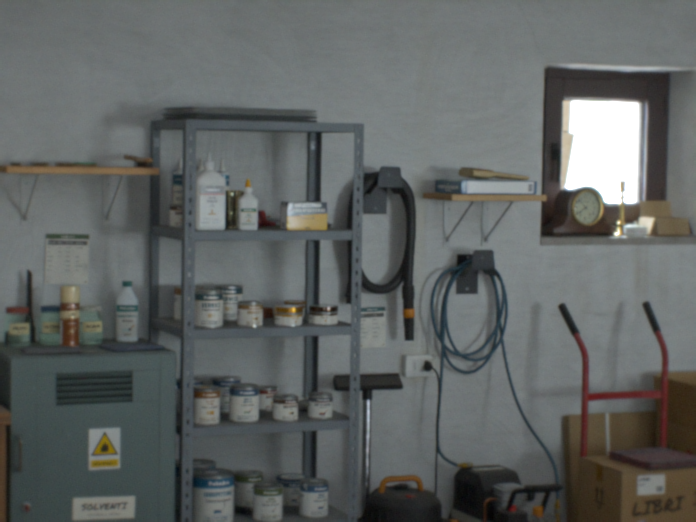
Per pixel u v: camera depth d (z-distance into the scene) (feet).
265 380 19.577
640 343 21.505
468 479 19.994
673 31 21.385
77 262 18.611
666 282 21.596
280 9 19.357
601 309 21.244
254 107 19.308
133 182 18.819
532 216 20.779
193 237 17.649
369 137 19.886
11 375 16.971
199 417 17.953
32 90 18.312
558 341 21.037
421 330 20.313
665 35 21.340
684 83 22.237
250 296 19.438
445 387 20.481
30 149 18.354
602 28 20.989
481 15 20.333
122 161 18.755
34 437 17.102
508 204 20.646
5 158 18.256
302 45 19.491
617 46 21.085
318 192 19.588
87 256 18.650
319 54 19.576
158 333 18.995
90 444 17.329
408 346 20.253
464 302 20.503
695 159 22.120
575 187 21.362
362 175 18.339
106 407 17.369
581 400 20.054
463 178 20.387
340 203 19.786
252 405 18.180
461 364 20.546
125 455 17.481
